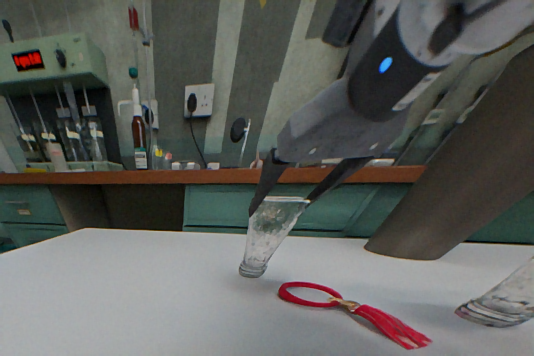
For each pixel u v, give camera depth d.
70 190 0.888
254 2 0.616
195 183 0.644
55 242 0.549
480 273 0.351
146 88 0.805
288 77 0.711
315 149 0.167
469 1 0.084
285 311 0.245
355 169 0.204
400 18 0.110
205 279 0.329
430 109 0.700
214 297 0.276
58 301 0.267
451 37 0.088
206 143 0.897
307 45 0.654
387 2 0.128
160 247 0.503
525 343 0.195
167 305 0.258
